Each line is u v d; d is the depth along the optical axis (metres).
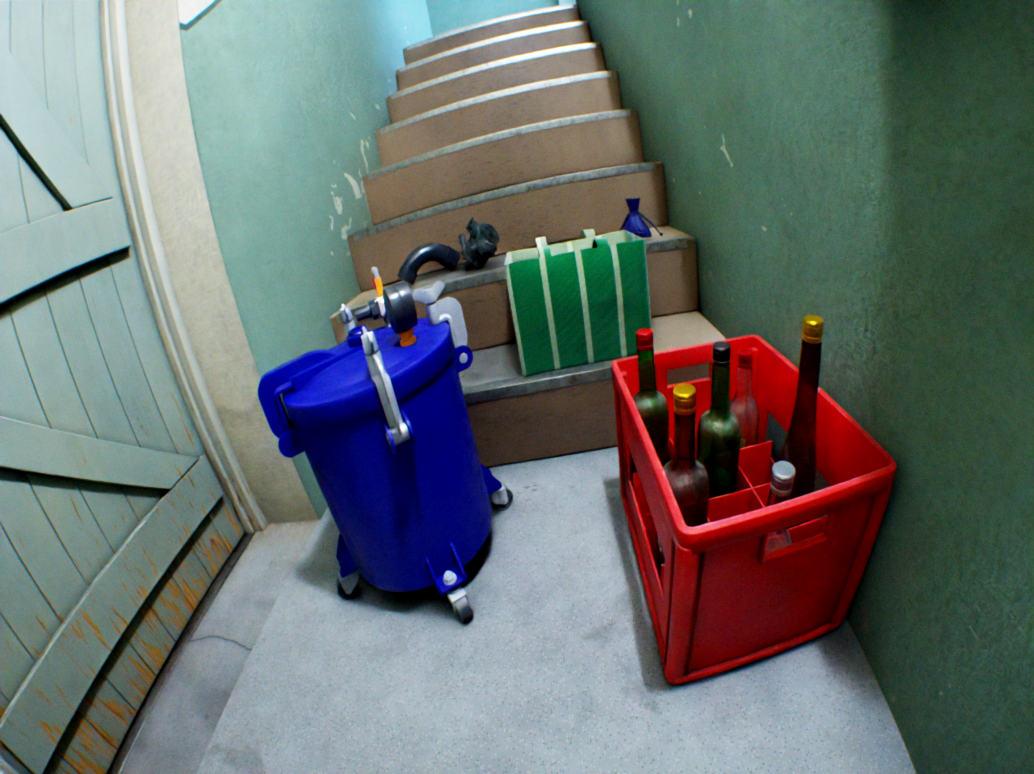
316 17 1.050
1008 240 0.162
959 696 0.215
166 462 0.723
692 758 0.402
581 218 1.240
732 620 0.438
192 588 0.750
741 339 0.691
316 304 1.086
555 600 0.670
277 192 0.909
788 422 0.600
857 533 0.386
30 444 0.378
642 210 1.215
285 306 0.939
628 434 0.672
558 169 1.400
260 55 0.785
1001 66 0.111
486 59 1.822
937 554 0.286
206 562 0.814
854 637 0.440
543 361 0.944
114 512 0.571
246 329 0.783
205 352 0.804
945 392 0.273
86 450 0.508
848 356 0.451
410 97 1.710
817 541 0.380
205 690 0.570
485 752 0.471
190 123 0.588
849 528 0.382
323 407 0.525
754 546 0.387
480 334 1.154
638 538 0.692
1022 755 0.106
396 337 0.641
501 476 0.995
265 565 0.866
